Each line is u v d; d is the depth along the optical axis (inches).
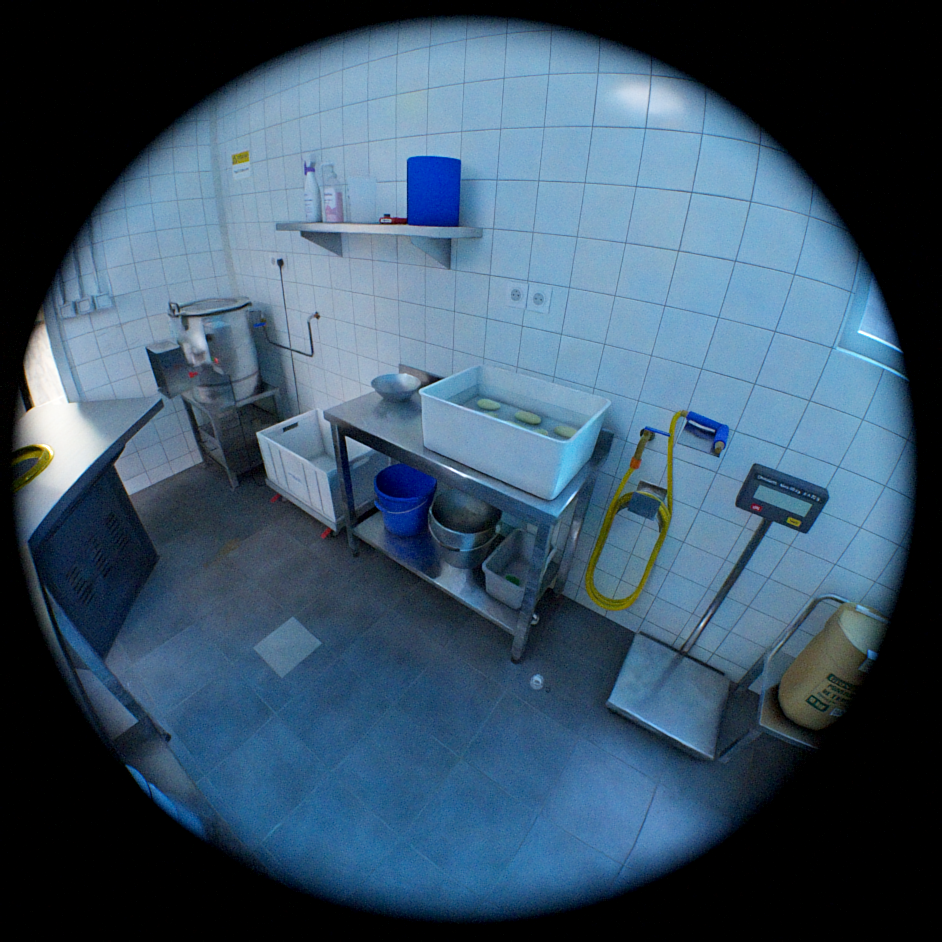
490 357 59.27
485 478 46.89
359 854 38.34
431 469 51.99
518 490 45.20
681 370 44.51
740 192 33.42
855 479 37.45
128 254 70.39
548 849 39.70
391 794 44.29
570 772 47.22
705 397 44.15
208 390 82.53
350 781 45.14
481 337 58.68
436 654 60.97
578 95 37.27
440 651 61.44
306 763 46.38
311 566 74.49
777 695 43.91
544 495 43.64
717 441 39.37
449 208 46.47
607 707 53.66
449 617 66.80
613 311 46.19
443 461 49.58
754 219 33.82
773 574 47.42
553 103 39.08
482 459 46.74
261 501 89.69
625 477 51.37
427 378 67.21
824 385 36.17
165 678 53.29
